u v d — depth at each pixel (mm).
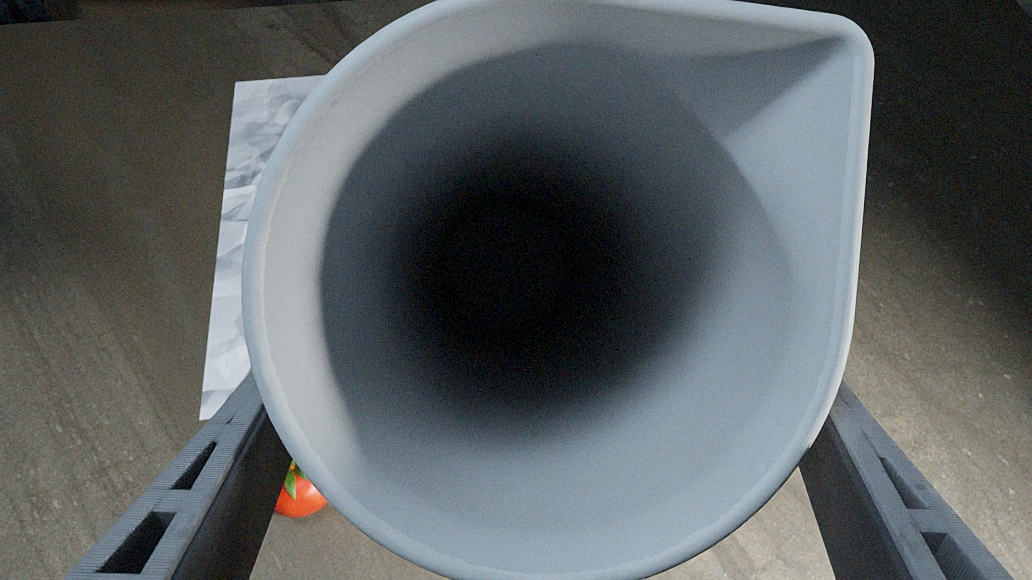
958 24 914
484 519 103
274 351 92
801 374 97
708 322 138
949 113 822
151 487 88
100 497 557
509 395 203
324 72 835
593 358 219
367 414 113
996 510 568
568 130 160
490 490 117
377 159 120
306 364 97
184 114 792
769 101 102
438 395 168
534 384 221
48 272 672
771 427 98
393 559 536
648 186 162
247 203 723
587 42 98
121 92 809
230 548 90
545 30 96
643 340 182
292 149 90
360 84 91
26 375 613
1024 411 616
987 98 837
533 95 131
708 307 140
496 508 109
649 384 155
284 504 521
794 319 101
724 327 128
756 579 535
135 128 778
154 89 813
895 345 649
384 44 89
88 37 860
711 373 126
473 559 94
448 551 94
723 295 131
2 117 783
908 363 639
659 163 142
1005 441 600
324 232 108
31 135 769
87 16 1227
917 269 697
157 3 1251
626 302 221
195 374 617
